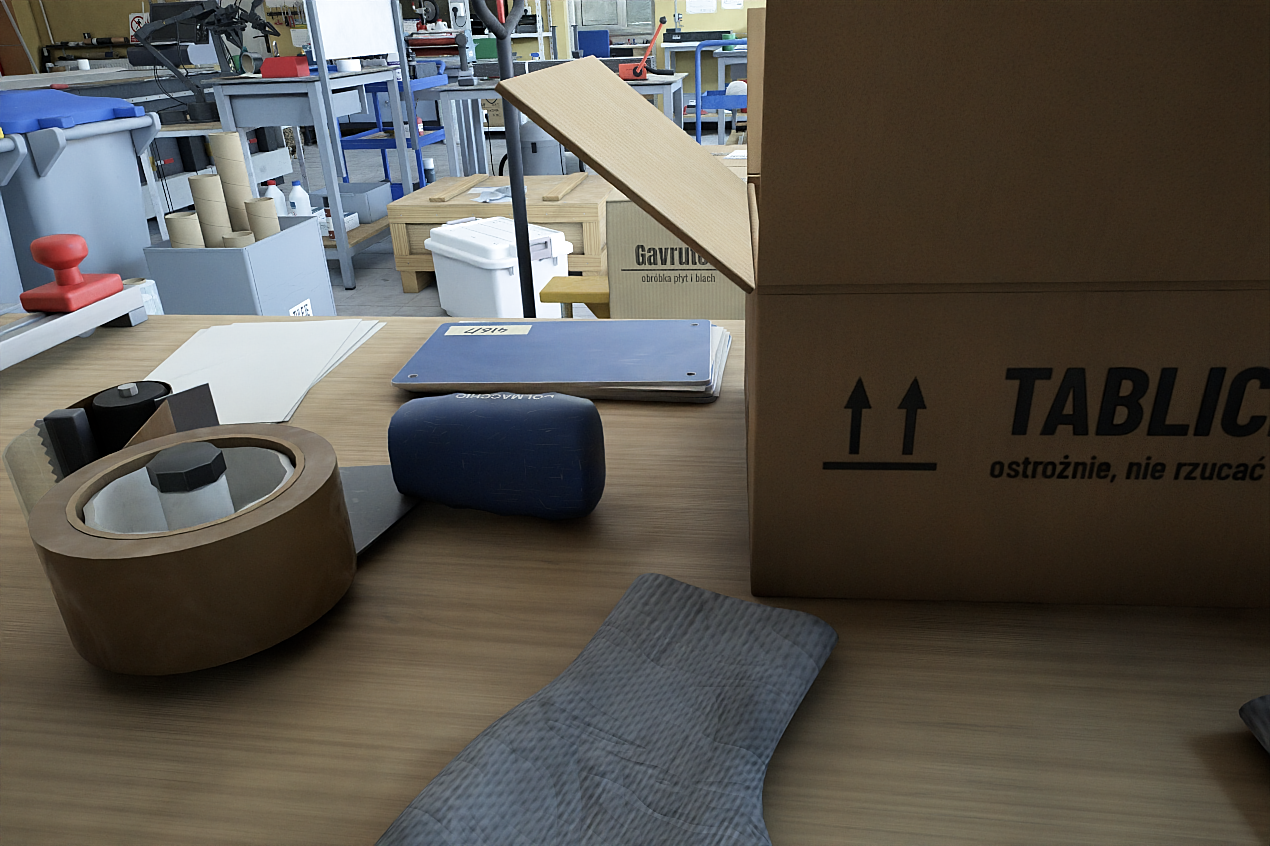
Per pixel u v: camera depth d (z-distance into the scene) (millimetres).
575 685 287
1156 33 226
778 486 330
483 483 399
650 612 321
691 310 1810
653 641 309
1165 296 287
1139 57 231
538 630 338
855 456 321
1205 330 290
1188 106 239
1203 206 261
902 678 306
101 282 673
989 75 237
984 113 245
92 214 2454
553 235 3266
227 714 302
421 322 697
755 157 497
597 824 249
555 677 313
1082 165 254
